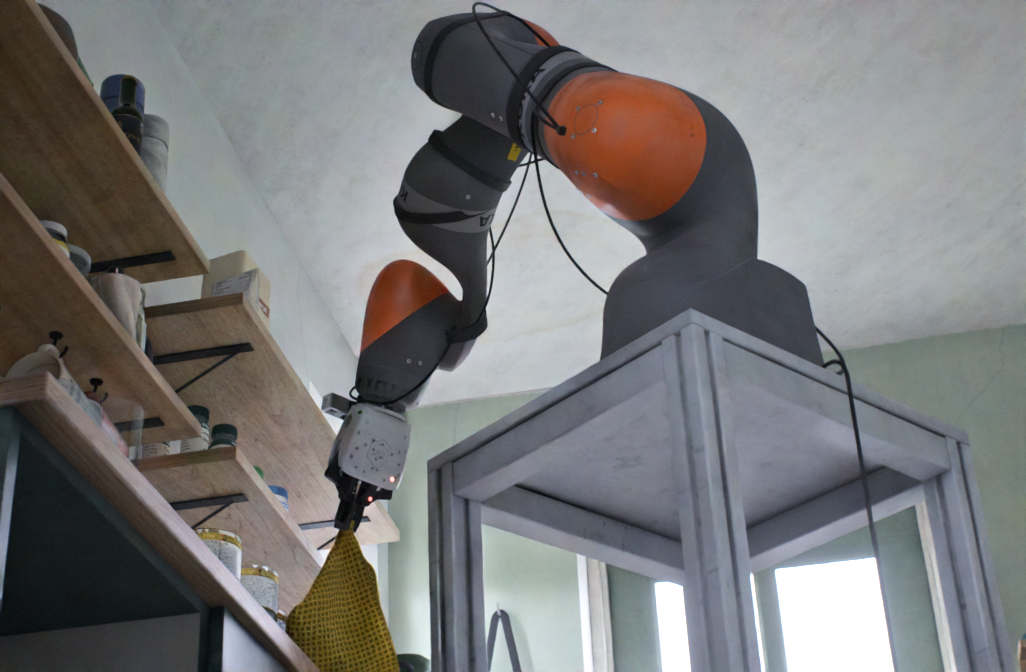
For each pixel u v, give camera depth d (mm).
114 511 1729
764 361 1603
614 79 1933
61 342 2377
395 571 4482
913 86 3602
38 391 1536
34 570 1812
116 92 2738
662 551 1931
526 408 1698
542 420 1676
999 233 4089
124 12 3161
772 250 4117
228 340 2910
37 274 2229
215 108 3584
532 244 4060
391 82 3532
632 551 1898
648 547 1918
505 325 4371
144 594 1877
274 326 3805
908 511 4491
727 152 1924
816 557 4485
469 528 1748
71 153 2498
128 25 3172
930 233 4078
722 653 1396
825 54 3504
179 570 1870
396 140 3699
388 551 4515
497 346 4459
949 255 4163
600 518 1886
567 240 4050
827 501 1857
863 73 3560
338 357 4304
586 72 2021
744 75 3552
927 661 4285
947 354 4449
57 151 2493
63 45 2321
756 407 1613
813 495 1871
